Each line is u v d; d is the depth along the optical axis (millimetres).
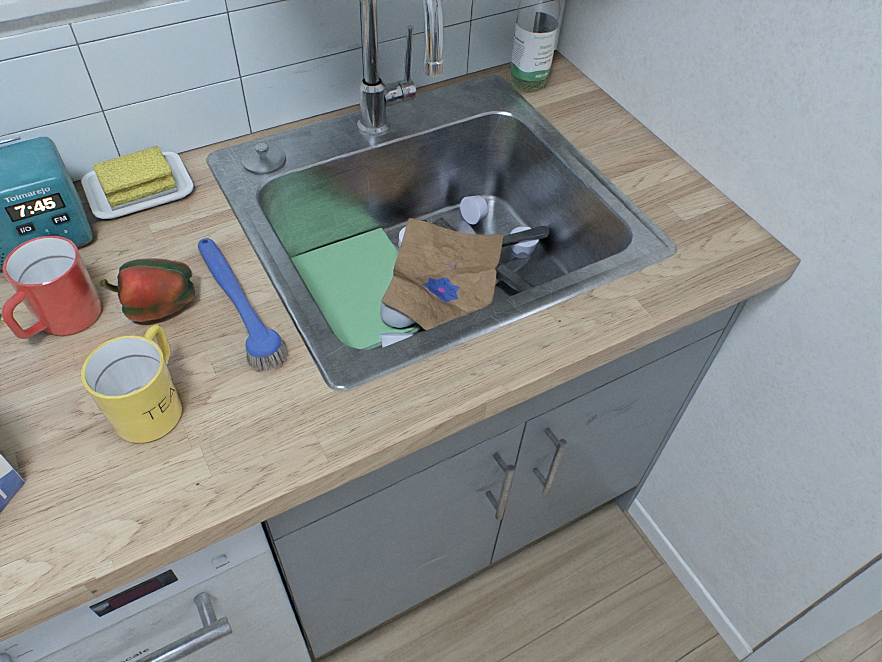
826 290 1008
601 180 1113
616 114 1230
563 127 1201
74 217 938
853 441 1062
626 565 1662
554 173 1172
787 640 1361
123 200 1020
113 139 1050
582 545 1688
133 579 743
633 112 1229
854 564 1150
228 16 1005
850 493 1103
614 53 1218
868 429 1030
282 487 775
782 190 1013
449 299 1156
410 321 1098
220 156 1114
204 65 1036
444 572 1378
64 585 701
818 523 1189
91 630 826
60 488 764
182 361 873
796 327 1080
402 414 838
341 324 1124
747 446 1278
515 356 898
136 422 764
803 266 1028
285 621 1117
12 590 696
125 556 721
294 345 895
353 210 1211
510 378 876
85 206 1036
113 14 933
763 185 1040
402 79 1151
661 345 1103
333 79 1158
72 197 921
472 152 1257
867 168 889
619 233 1075
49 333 886
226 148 1124
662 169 1141
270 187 1096
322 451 804
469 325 923
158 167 1028
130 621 866
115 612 824
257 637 1107
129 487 768
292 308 927
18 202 886
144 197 1035
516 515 1347
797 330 1081
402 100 1155
